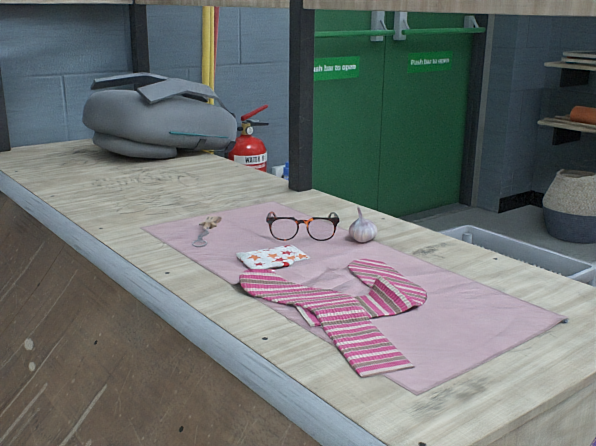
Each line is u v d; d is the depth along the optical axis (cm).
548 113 378.1
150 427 91.8
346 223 141.5
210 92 202.0
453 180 389.9
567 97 367.3
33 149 206.9
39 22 207.0
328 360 87.8
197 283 111.0
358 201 346.9
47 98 214.1
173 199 157.1
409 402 78.8
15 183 167.4
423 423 74.9
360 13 316.5
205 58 227.1
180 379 92.9
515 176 382.5
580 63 341.1
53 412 106.5
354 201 345.1
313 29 154.2
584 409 87.6
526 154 383.7
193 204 153.4
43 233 141.5
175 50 236.7
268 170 274.7
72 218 142.9
